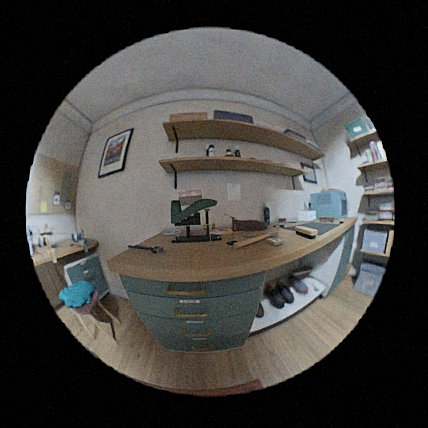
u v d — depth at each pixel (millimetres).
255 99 813
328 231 341
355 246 449
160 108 786
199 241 487
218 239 495
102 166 718
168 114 799
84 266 454
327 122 563
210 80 590
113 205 761
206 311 263
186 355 260
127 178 775
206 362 207
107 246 750
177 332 269
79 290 199
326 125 615
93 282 507
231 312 288
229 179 855
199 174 834
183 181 823
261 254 293
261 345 293
